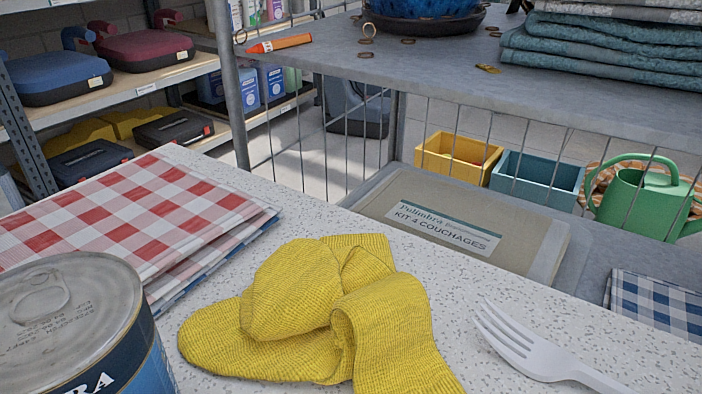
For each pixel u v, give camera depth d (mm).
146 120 2407
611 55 441
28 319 200
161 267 341
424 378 288
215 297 359
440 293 363
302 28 650
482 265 391
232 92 605
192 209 412
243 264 393
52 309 205
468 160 2317
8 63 1778
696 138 338
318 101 3054
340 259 352
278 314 302
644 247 840
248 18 2406
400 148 1104
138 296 213
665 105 394
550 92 422
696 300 705
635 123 361
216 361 299
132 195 432
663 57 420
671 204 1642
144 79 1946
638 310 688
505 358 305
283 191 494
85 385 183
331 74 504
